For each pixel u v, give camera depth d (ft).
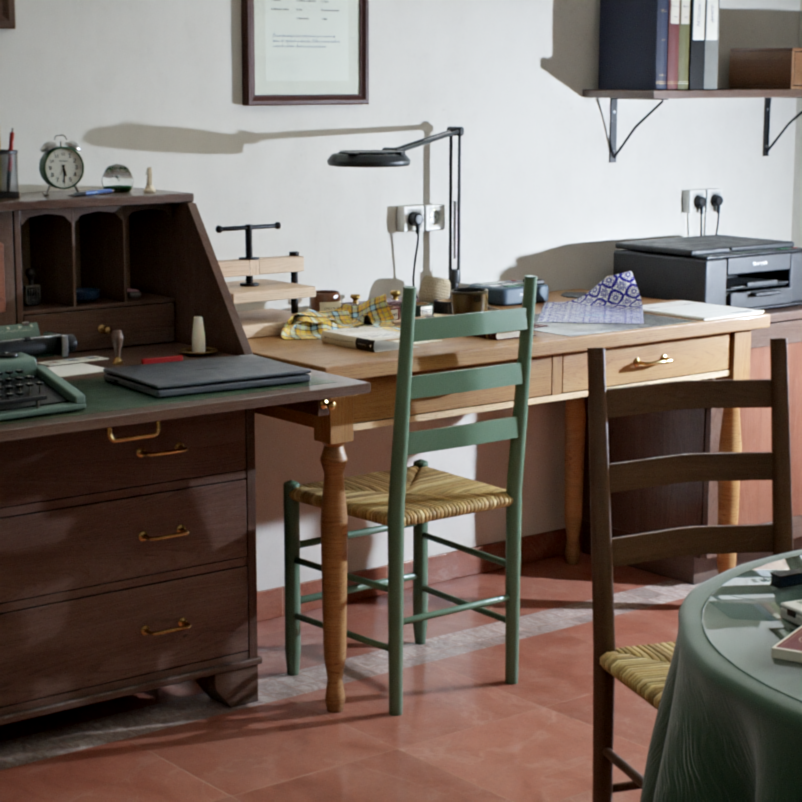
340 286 15.160
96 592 12.225
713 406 9.930
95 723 12.730
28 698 12.011
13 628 11.870
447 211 15.754
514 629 13.474
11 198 12.550
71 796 11.456
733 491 15.198
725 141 17.788
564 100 16.411
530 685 13.529
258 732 12.562
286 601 13.636
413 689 13.436
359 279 15.271
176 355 12.759
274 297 13.668
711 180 17.743
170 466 12.437
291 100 14.505
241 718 12.832
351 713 12.934
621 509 16.723
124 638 12.404
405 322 12.295
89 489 12.073
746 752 6.412
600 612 9.674
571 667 13.937
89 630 12.225
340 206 15.044
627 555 9.776
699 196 17.470
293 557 13.559
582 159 16.649
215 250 14.356
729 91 16.430
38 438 11.787
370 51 15.011
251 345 13.225
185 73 13.965
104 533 12.191
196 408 10.930
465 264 15.964
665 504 16.283
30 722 12.749
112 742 12.372
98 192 12.873
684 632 6.889
